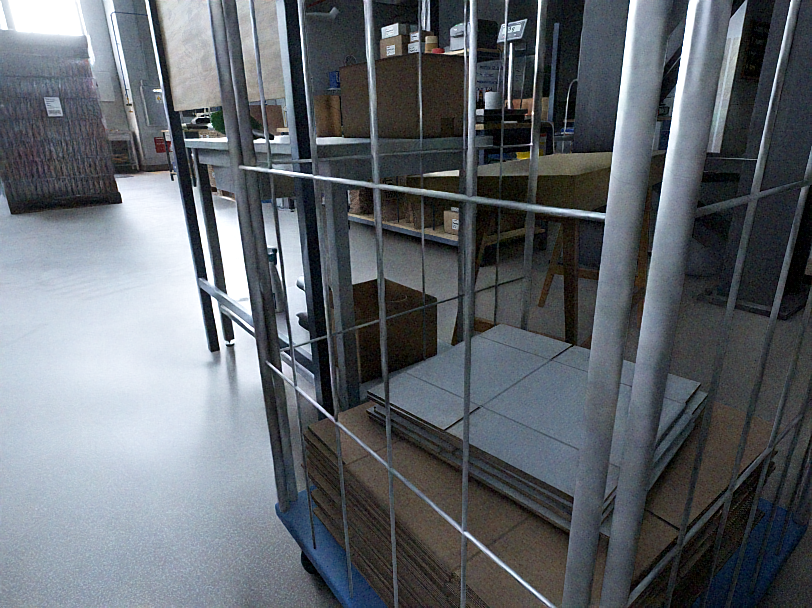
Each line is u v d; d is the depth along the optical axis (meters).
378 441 0.904
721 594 0.822
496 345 1.117
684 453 0.851
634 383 0.343
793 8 0.330
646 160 0.280
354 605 0.819
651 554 0.656
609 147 2.878
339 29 10.163
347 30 10.274
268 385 0.919
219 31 0.718
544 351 1.082
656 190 2.975
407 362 1.546
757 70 4.260
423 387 0.948
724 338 0.412
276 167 1.379
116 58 11.103
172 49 1.675
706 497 0.752
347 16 10.197
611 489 0.675
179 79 1.690
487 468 0.768
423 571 0.692
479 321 1.803
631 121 0.274
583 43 2.857
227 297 1.792
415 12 10.323
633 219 0.291
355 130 1.473
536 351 1.083
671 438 0.803
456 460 0.813
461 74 1.293
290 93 1.046
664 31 0.258
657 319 0.318
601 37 2.768
